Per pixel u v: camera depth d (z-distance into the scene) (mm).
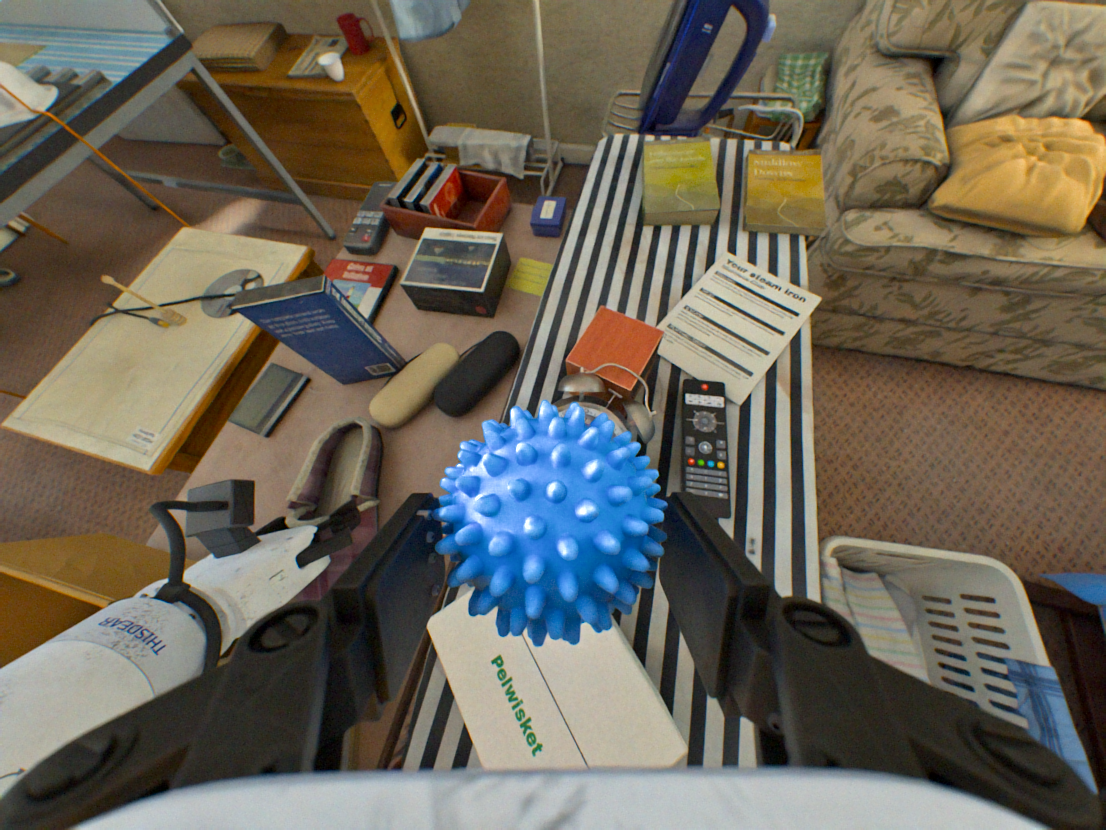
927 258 890
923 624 931
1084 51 791
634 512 87
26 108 874
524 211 677
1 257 1930
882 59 989
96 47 1100
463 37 1494
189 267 695
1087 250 816
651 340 375
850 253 935
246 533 314
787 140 1459
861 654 52
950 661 862
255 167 1864
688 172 561
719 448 390
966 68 929
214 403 604
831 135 1171
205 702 51
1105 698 842
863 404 1200
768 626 64
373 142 1545
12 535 1285
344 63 1440
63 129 927
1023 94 836
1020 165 769
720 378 439
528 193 1773
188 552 472
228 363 597
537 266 617
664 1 1250
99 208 2035
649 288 508
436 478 483
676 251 531
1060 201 756
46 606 404
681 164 570
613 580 76
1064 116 855
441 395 489
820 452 1150
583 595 80
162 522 248
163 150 2221
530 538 76
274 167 1430
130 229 1934
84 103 957
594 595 82
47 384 608
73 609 426
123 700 196
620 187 598
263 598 280
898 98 913
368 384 552
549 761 231
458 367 504
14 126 867
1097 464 1068
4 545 362
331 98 1399
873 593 917
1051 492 1049
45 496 1336
